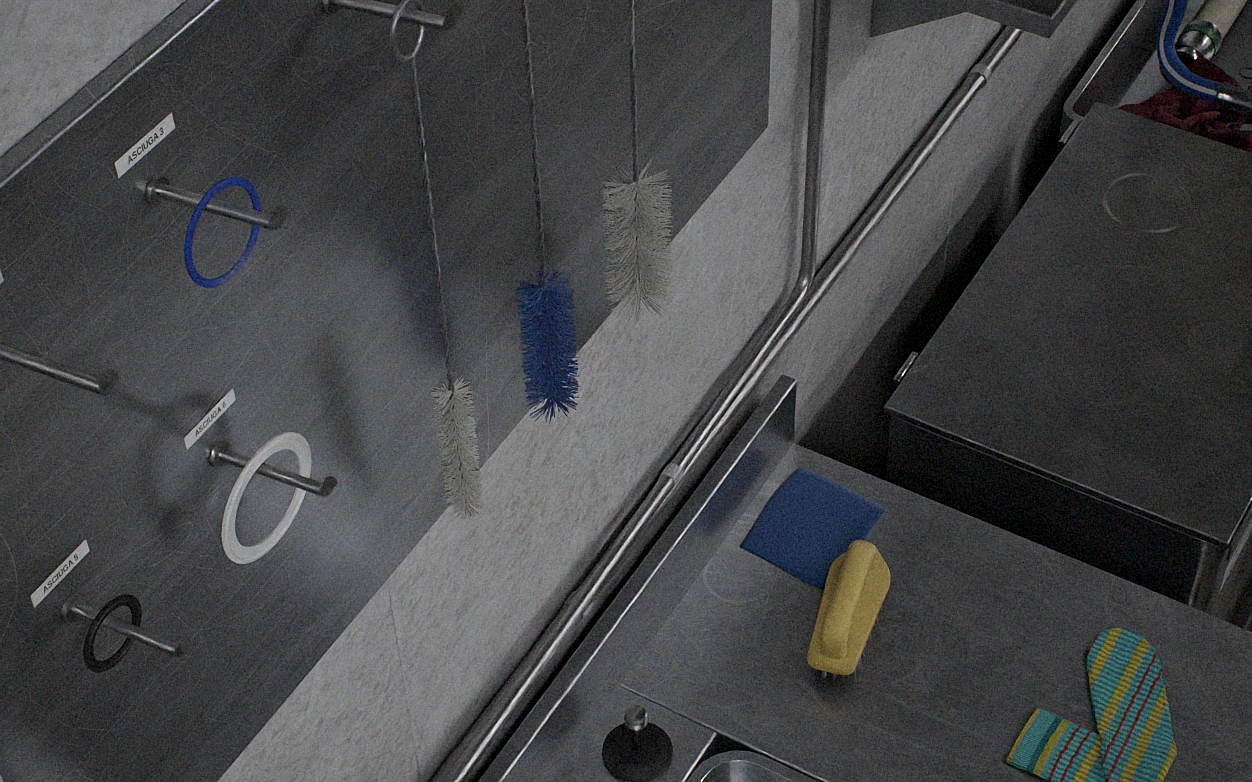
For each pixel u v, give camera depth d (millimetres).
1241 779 2067
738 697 2140
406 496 1634
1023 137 2910
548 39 1565
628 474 2073
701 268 2043
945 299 2863
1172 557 2359
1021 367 2476
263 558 1477
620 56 1681
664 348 2035
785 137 2112
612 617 2084
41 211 1134
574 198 1702
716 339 2150
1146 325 2519
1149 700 2125
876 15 2195
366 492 1575
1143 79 3159
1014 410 2431
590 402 1925
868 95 2285
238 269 1230
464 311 1606
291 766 1668
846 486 2324
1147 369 2471
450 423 1526
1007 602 2215
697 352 2117
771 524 2288
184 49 1191
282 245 1352
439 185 1502
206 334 1314
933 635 2188
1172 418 2420
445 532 1758
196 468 1360
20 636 1259
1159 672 2147
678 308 2029
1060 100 3013
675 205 1888
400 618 1743
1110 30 3119
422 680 1826
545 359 1623
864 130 2315
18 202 1115
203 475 1370
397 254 1485
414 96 1315
